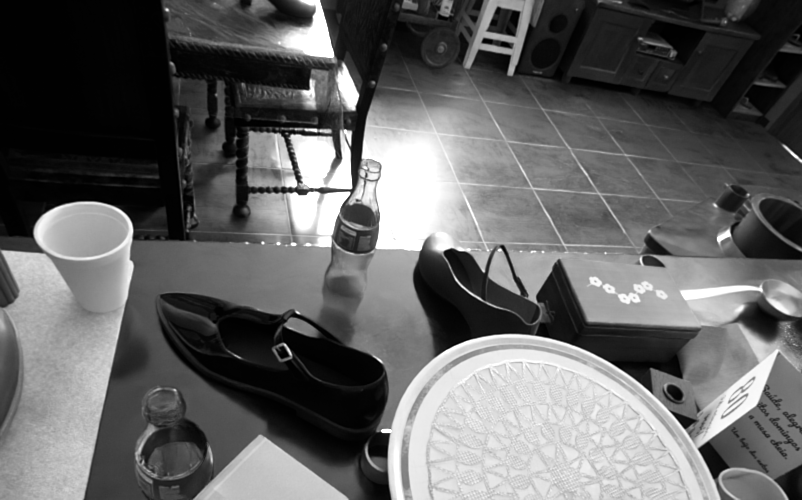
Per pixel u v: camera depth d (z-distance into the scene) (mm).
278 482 341
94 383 492
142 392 503
